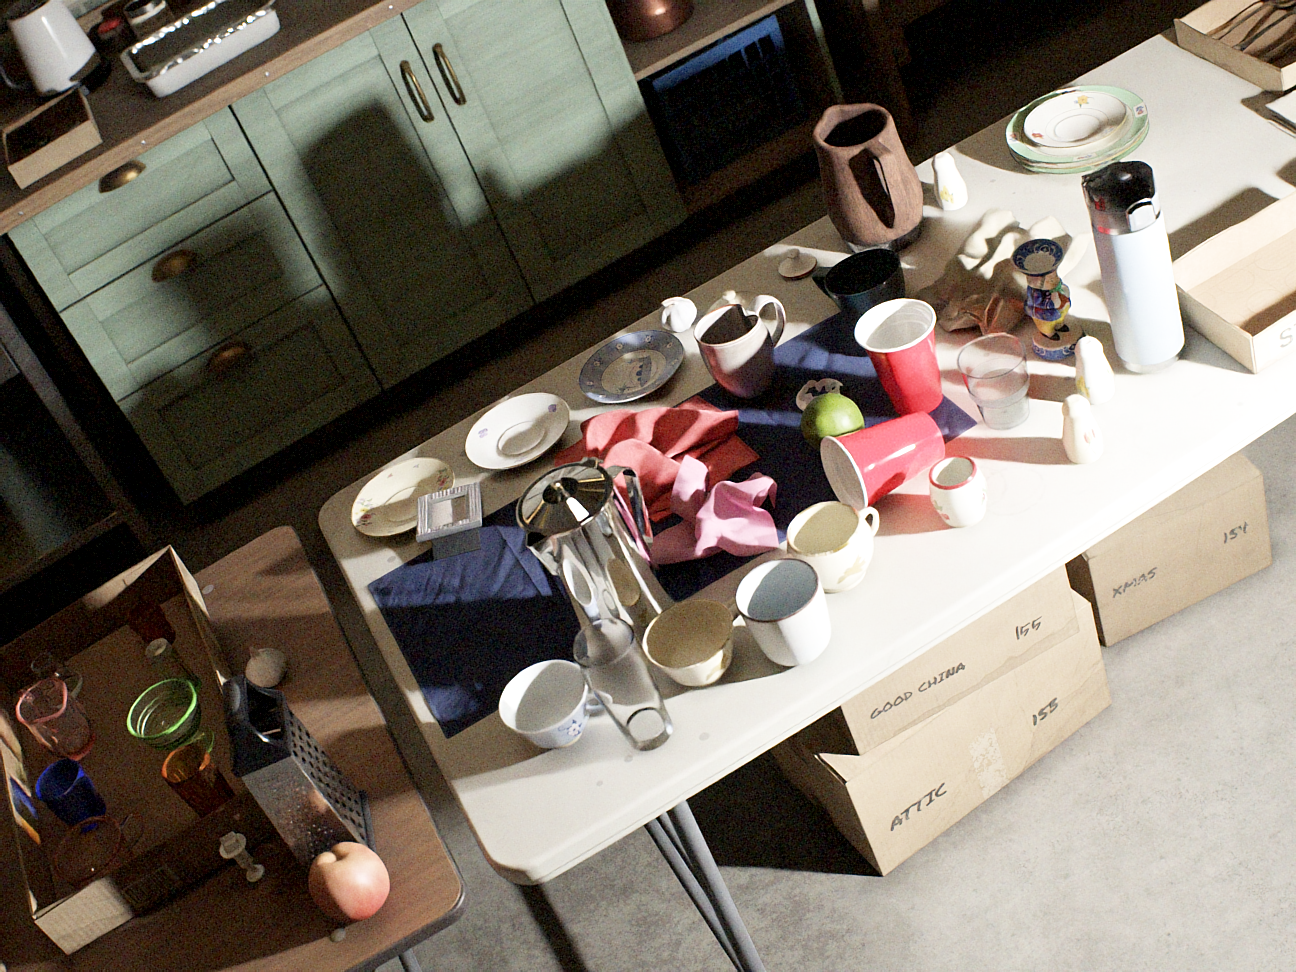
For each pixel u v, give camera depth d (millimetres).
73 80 3300
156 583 2133
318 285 3402
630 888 2504
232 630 2066
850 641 1713
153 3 3371
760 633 1670
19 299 3735
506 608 1926
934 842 2385
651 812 1662
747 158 3784
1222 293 1919
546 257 3585
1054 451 1822
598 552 1699
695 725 1697
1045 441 1839
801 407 2019
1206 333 1864
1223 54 2261
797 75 3862
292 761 1601
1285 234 1962
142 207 3156
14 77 3459
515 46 3323
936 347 2026
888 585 1755
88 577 3620
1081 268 2049
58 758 1983
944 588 1724
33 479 3624
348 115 3247
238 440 3494
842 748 2275
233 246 3278
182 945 1690
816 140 2137
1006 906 2262
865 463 1798
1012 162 2277
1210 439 1755
